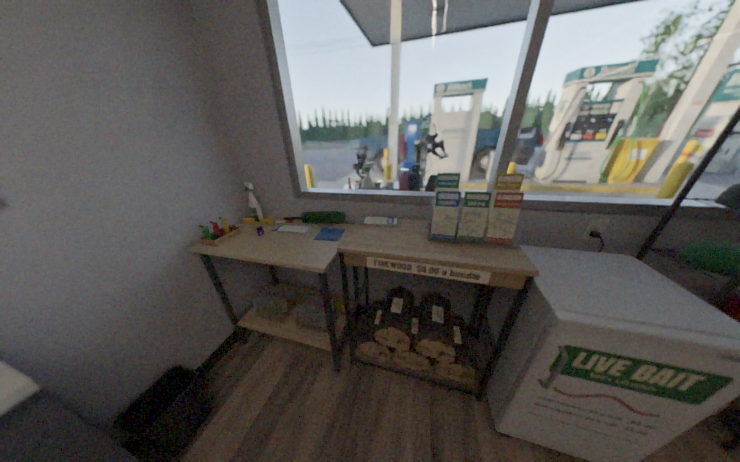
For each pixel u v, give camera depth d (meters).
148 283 1.017
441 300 1.328
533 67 0.828
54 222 0.739
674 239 0.920
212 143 1.251
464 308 1.423
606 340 0.629
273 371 1.352
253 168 1.421
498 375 1.029
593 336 0.636
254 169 1.422
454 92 4.657
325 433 1.059
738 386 0.575
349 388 1.242
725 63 3.540
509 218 0.866
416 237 1.004
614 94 4.207
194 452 1.017
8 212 0.655
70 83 0.743
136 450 1.031
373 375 1.302
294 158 1.322
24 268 0.691
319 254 1.017
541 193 4.578
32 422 0.503
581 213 0.979
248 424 1.107
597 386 0.713
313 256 1.002
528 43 0.805
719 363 0.563
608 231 0.979
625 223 0.947
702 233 0.883
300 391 1.239
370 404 1.163
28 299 0.704
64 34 0.721
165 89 1.007
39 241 0.714
